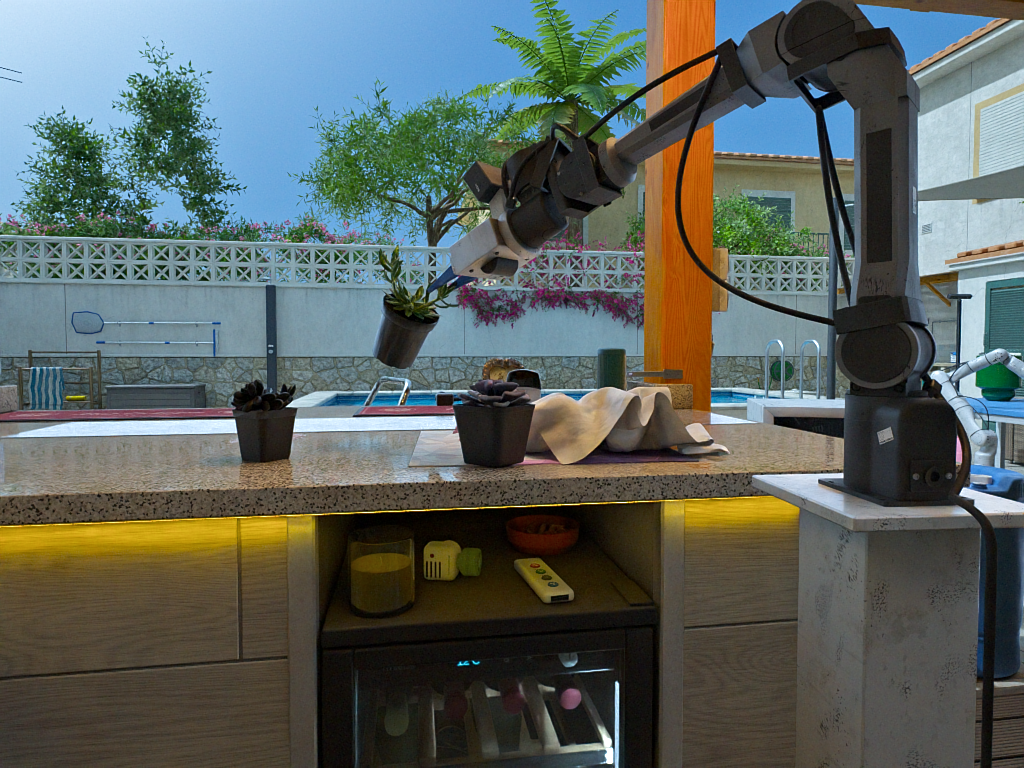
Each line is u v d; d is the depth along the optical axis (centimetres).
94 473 75.8
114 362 971.4
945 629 52.0
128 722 69.6
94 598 68.6
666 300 164.9
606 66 1341.7
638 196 1547.3
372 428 119.5
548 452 90.9
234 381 1001.6
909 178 53.0
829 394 601.5
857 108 54.9
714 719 80.8
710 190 165.8
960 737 52.5
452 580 87.8
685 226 165.0
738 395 1016.4
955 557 51.8
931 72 1034.3
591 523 110.2
